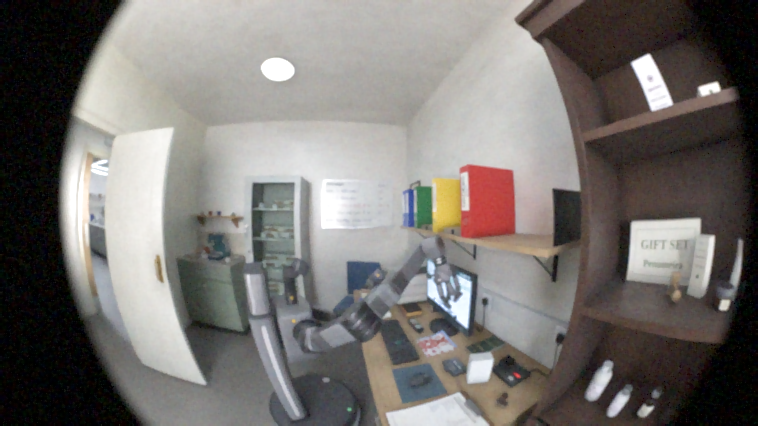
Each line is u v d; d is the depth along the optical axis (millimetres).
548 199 716
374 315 517
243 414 470
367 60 1338
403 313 1270
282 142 2180
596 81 407
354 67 1411
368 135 2539
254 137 2052
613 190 370
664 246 197
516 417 330
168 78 647
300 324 668
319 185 2308
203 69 840
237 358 1034
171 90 803
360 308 499
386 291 581
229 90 1272
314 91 1684
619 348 266
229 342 1204
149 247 518
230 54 853
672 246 171
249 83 1290
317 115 2197
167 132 625
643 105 256
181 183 1367
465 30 998
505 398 404
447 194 1154
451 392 530
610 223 347
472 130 1254
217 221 1820
